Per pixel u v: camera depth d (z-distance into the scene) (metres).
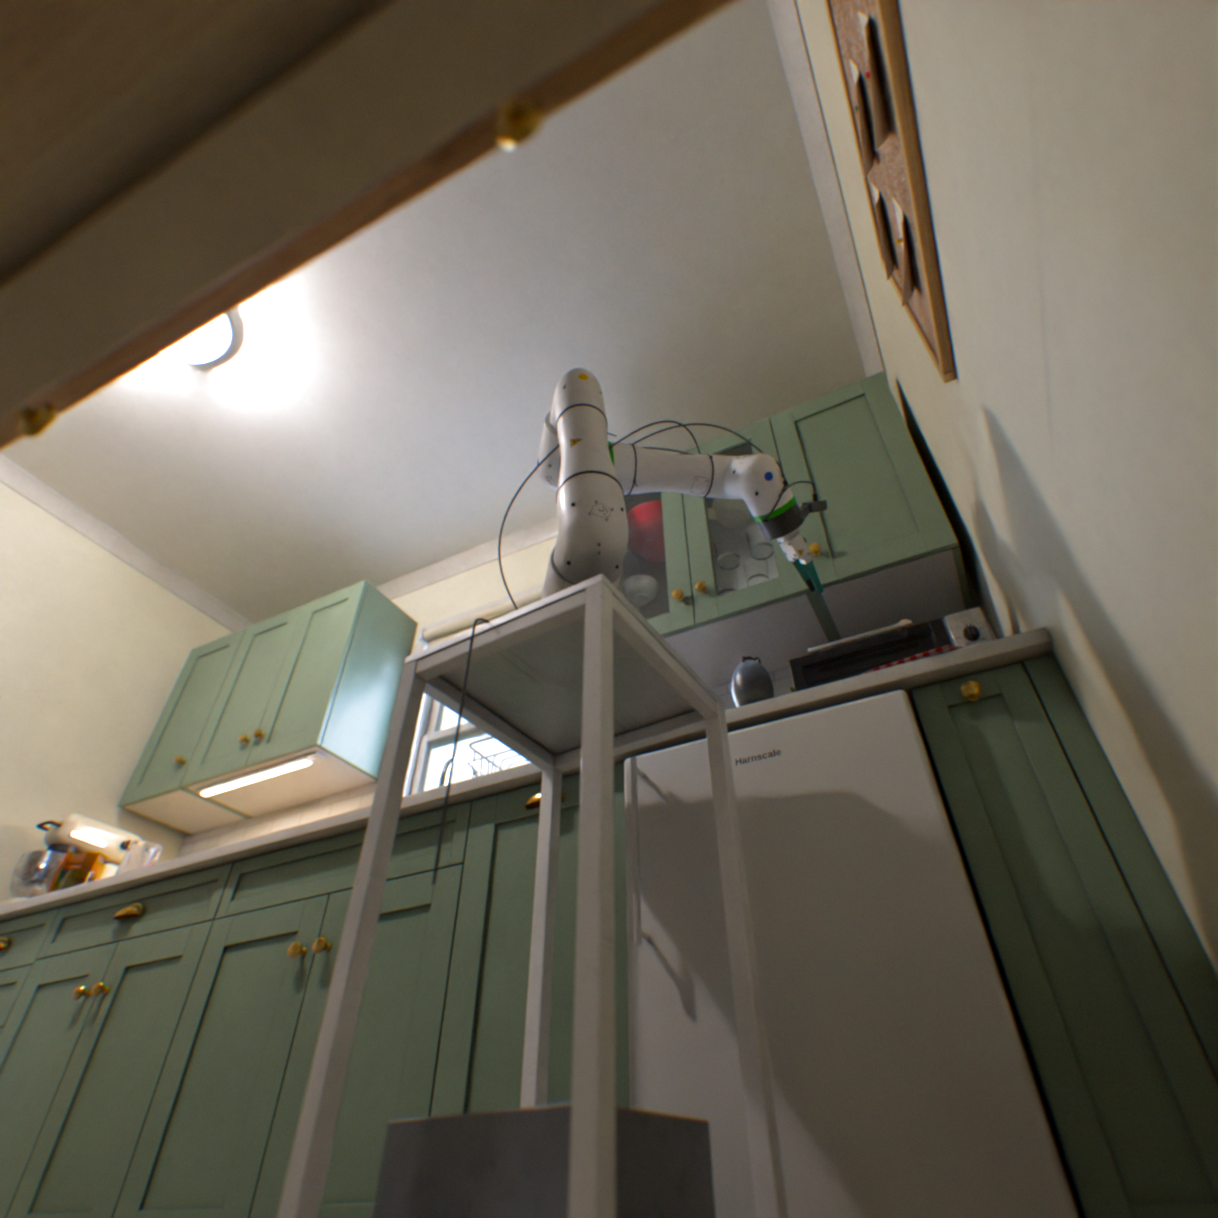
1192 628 0.617
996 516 1.335
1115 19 0.430
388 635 2.968
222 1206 1.348
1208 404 0.470
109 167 0.415
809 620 1.986
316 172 0.387
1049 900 1.039
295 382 2.559
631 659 1.197
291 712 2.647
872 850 1.141
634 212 2.142
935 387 1.539
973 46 0.674
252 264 0.547
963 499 1.675
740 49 1.849
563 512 1.240
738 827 1.172
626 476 1.630
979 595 1.981
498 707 1.305
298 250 0.540
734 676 1.492
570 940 1.336
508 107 0.421
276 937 1.675
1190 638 0.628
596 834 0.800
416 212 2.132
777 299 2.355
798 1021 1.052
